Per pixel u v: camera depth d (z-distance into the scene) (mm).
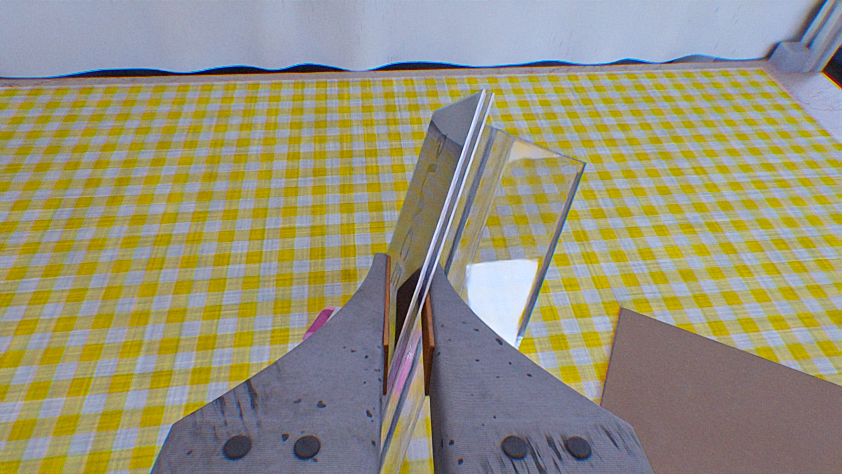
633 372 467
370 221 582
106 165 623
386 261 144
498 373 106
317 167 639
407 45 798
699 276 551
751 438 431
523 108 747
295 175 627
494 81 792
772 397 457
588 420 97
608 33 804
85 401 429
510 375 106
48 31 701
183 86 743
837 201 643
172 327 479
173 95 727
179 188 603
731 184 655
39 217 562
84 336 469
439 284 135
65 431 412
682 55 870
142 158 635
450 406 98
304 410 94
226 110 709
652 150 695
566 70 827
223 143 662
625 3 772
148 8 694
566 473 87
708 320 513
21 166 615
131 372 448
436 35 788
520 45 807
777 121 755
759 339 501
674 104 773
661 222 603
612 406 444
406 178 633
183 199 591
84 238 546
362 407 96
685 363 476
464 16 761
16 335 466
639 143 704
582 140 702
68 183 600
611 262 558
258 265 532
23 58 718
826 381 470
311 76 779
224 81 759
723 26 839
